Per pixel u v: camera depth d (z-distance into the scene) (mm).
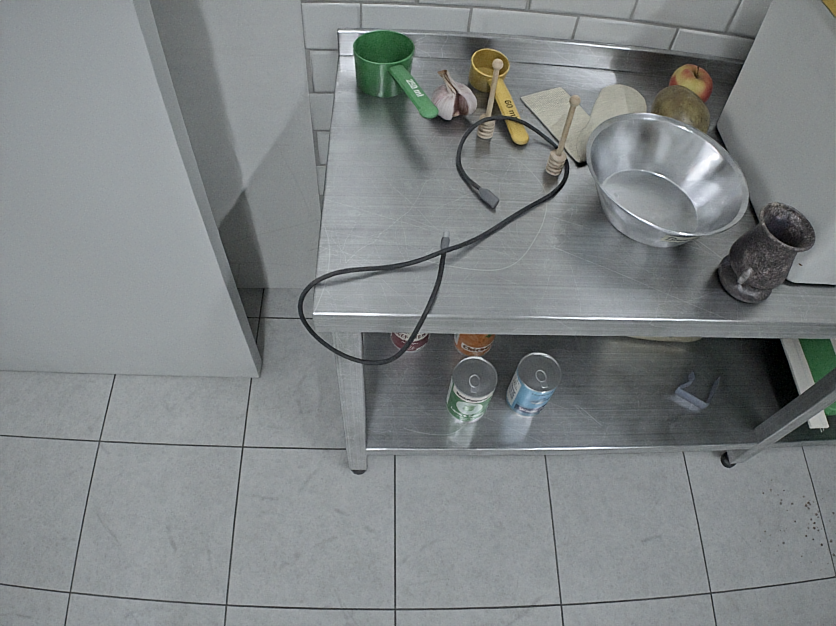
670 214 678
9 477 1074
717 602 1022
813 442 1058
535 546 1071
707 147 667
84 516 1049
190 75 852
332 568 1034
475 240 633
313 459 1139
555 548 1071
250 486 1103
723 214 634
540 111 761
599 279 623
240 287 1337
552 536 1082
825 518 1111
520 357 1120
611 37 800
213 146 977
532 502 1115
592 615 1008
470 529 1083
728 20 764
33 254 847
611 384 1099
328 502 1097
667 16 765
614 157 696
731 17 760
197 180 764
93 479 1088
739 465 1169
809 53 557
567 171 699
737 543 1083
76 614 955
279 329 1286
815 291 634
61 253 847
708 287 627
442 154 710
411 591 1020
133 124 648
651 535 1088
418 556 1053
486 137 727
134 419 1158
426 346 1122
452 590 1024
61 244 829
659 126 683
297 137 967
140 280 913
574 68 824
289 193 1081
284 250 1225
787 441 1051
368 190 673
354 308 589
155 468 1109
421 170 694
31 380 1187
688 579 1045
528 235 650
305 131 957
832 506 1125
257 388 1211
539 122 753
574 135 739
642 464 1164
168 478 1100
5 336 1059
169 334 1059
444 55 811
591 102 783
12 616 938
